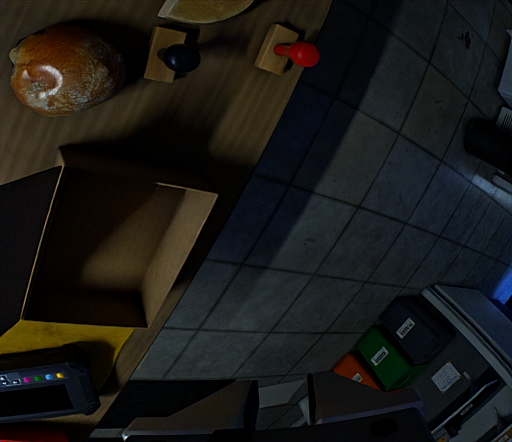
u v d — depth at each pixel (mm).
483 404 1636
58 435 709
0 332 420
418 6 1172
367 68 1341
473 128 1580
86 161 390
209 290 1862
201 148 451
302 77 1330
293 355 2393
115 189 457
